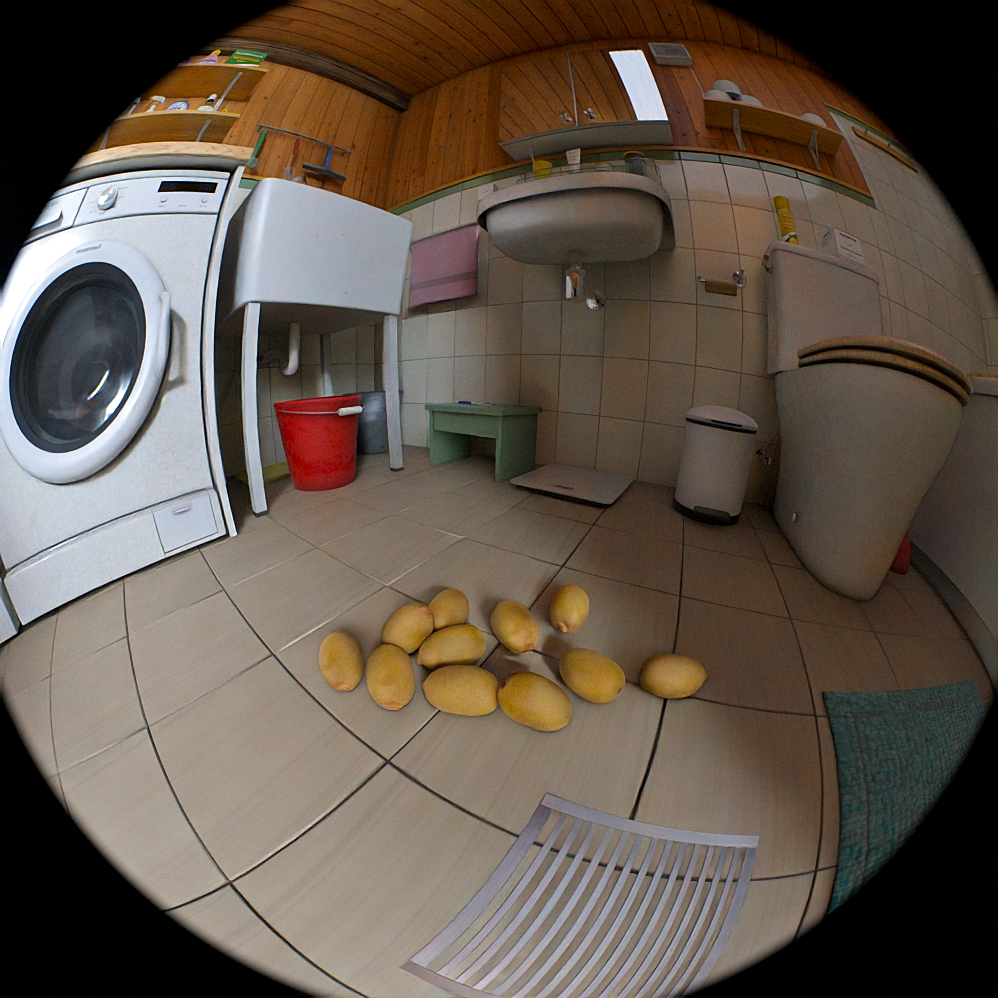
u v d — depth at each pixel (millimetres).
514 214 636
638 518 753
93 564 263
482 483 987
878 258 337
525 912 87
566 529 690
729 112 343
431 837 148
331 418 817
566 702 249
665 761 205
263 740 197
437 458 1178
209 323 425
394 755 221
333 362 1325
